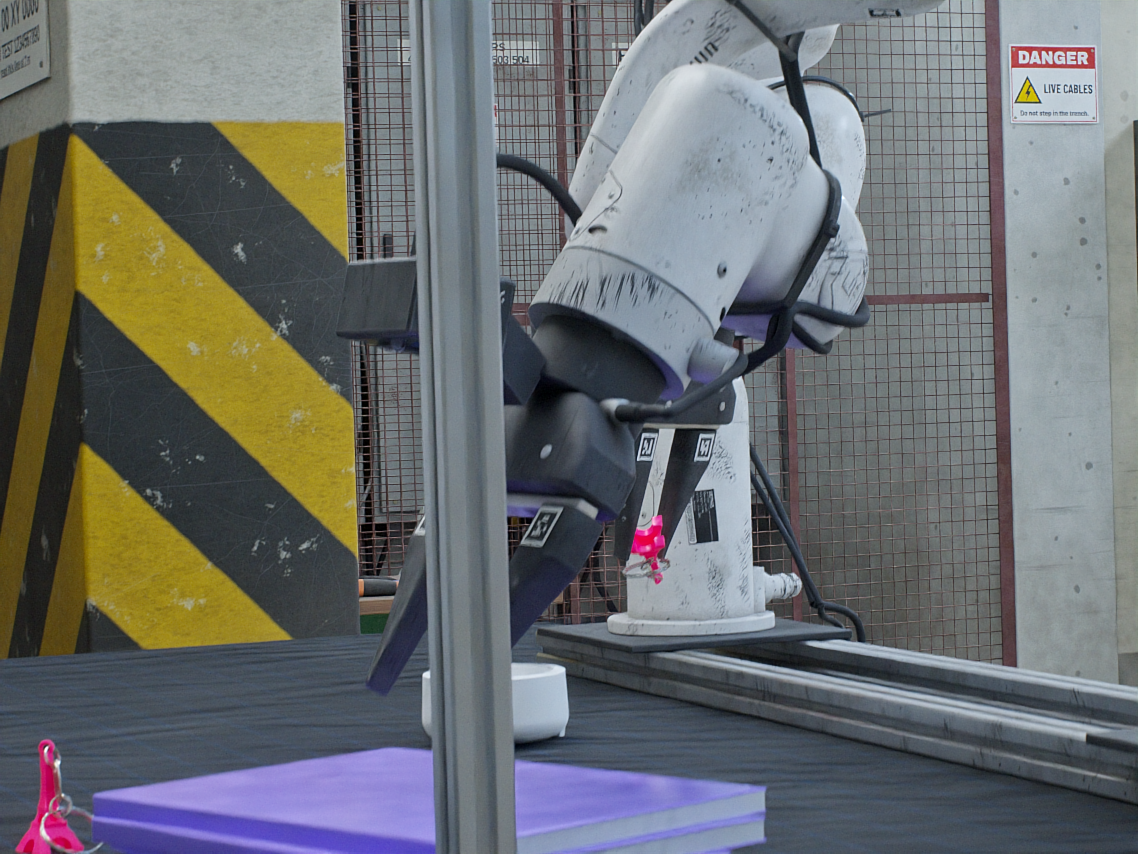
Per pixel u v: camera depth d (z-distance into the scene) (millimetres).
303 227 2892
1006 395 7312
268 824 1140
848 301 1305
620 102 1323
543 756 1765
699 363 1216
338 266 2906
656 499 2140
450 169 870
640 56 1323
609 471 1169
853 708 1791
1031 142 7333
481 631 880
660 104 1241
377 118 7961
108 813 1214
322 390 2901
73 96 2803
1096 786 1542
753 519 8499
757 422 8412
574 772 1241
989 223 7380
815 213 1269
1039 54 7336
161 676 2300
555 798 1169
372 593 4888
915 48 7699
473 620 879
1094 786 1544
